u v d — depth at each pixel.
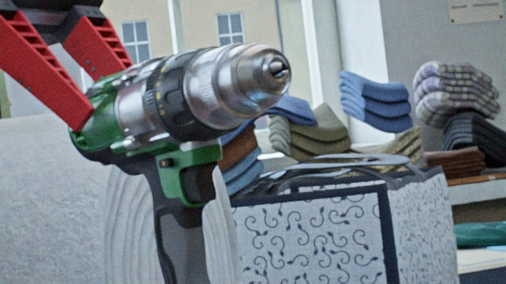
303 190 1.698
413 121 3.083
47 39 1.478
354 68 3.257
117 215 1.127
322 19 3.319
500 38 3.160
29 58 0.859
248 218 1.402
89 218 1.088
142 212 1.169
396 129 2.807
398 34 3.083
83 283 1.077
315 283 1.377
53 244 1.089
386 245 1.347
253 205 1.398
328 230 1.369
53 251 1.088
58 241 1.089
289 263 1.387
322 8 3.320
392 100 2.808
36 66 0.858
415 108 3.086
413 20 3.096
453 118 2.944
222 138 2.694
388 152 2.792
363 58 3.195
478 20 3.144
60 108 0.858
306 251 1.379
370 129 3.198
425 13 3.106
